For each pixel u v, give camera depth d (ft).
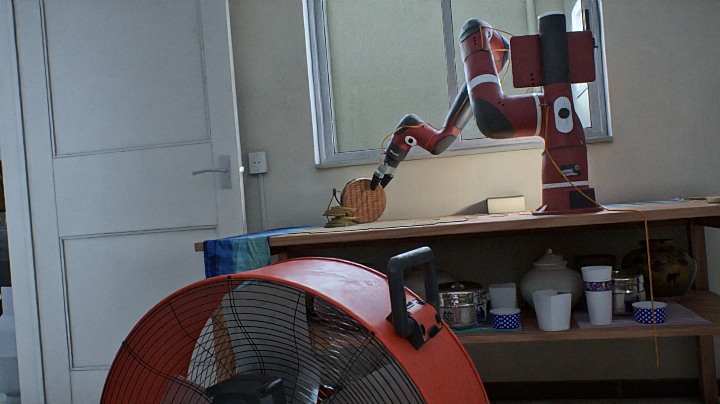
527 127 6.318
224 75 8.322
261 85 8.795
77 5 8.698
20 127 8.955
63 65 8.746
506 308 6.462
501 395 8.185
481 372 8.256
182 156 8.436
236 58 8.861
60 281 8.756
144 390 3.785
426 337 2.986
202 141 8.400
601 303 6.029
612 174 7.895
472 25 7.028
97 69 8.663
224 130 8.333
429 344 3.100
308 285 2.994
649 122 7.797
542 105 6.197
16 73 8.953
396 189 8.439
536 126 6.314
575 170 6.002
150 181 8.516
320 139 8.891
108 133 8.649
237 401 3.008
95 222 8.658
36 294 8.969
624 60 7.843
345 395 3.223
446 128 7.511
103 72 8.649
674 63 7.729
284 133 8.739
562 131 6.052
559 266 6.582
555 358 8.067
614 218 5.513
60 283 8.757
